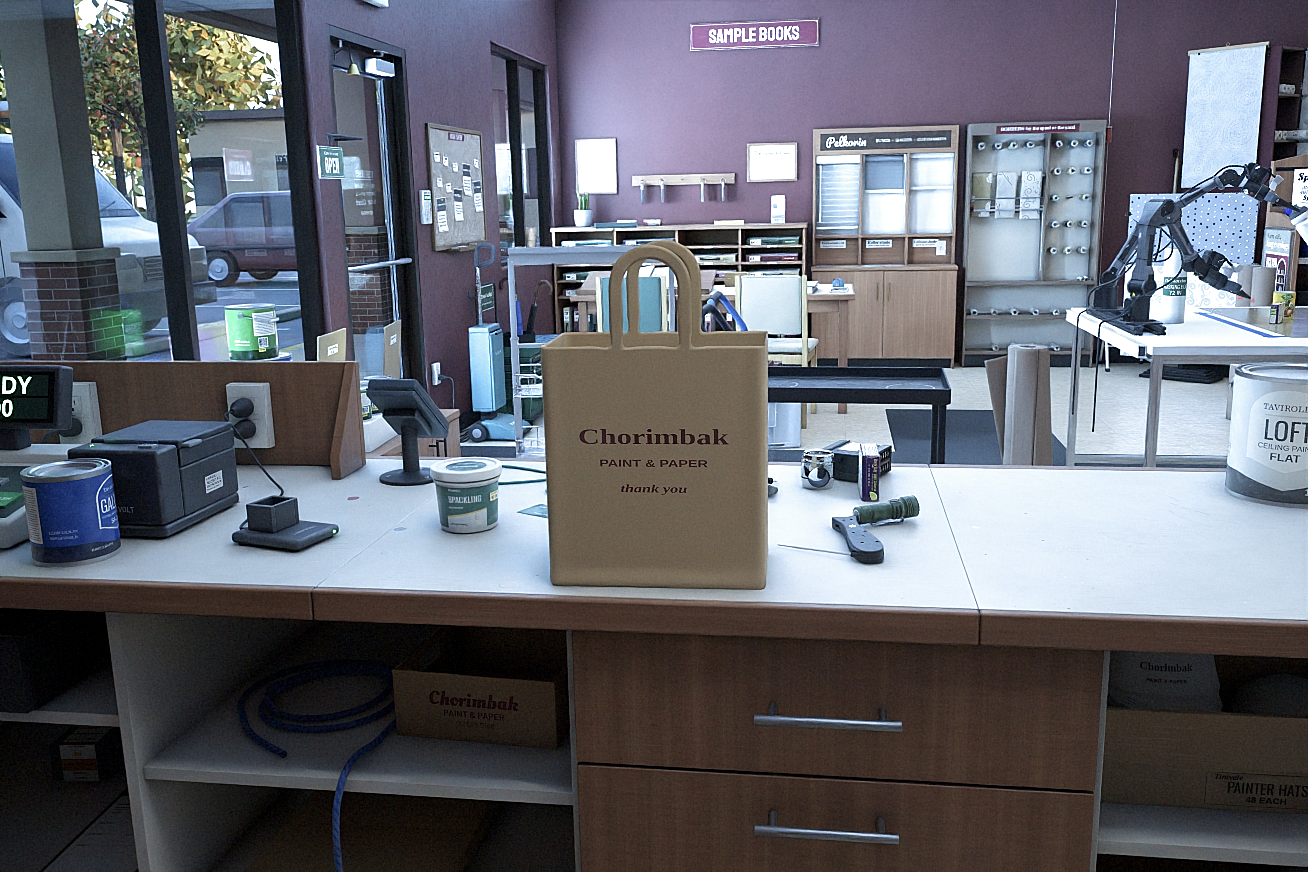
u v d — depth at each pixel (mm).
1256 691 1551
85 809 1886
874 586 1358
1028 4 8525
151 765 1537
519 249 3587
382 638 1965
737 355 1299
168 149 3894
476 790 1463
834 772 1350
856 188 8962
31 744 2119
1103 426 6612
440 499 1608
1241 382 1686
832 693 1330
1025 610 1272
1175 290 4237
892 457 5932
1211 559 1430
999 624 1265
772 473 1914
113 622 1479
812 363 7108
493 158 7468
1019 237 8867
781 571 1419
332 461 1929
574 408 1335
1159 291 8140
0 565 1509
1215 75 7909
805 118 8940
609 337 1456
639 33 8996
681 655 1348
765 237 8941
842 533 1561
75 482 1480
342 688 1767
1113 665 1519
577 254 3610
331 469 1932
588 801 1408
